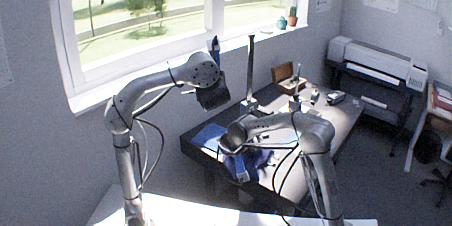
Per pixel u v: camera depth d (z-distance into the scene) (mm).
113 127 550
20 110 630
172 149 1275
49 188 784
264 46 1600
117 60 978
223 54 1290
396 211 1677
